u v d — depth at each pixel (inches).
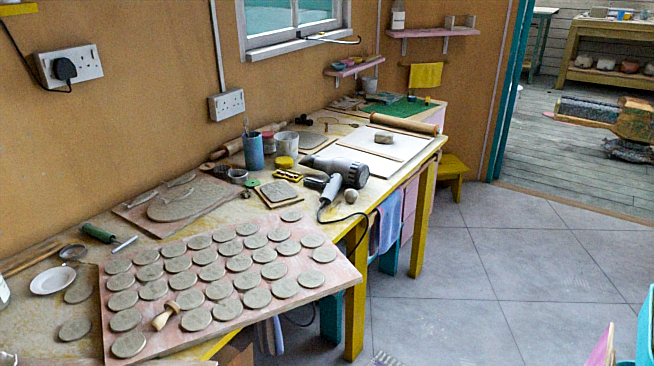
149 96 51.81
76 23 42.66
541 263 85.50
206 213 49.88
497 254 88.38
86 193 48.46
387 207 56.41
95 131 47.38
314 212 49.76
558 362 64.60
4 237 42.43
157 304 35.83
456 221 99.61
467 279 81.77
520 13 94.74
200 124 59.62
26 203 43.34
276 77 70.21
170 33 51.83
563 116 130.44
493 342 68.31
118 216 49.71
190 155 59.64
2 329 34.50
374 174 57.41
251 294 36.41
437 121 84.66
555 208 103.82
